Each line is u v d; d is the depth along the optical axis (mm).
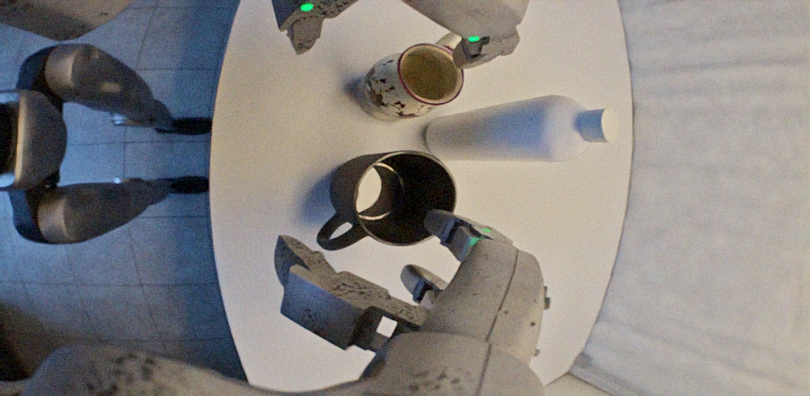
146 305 749
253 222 251
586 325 657
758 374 265
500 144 226
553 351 593
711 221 445
